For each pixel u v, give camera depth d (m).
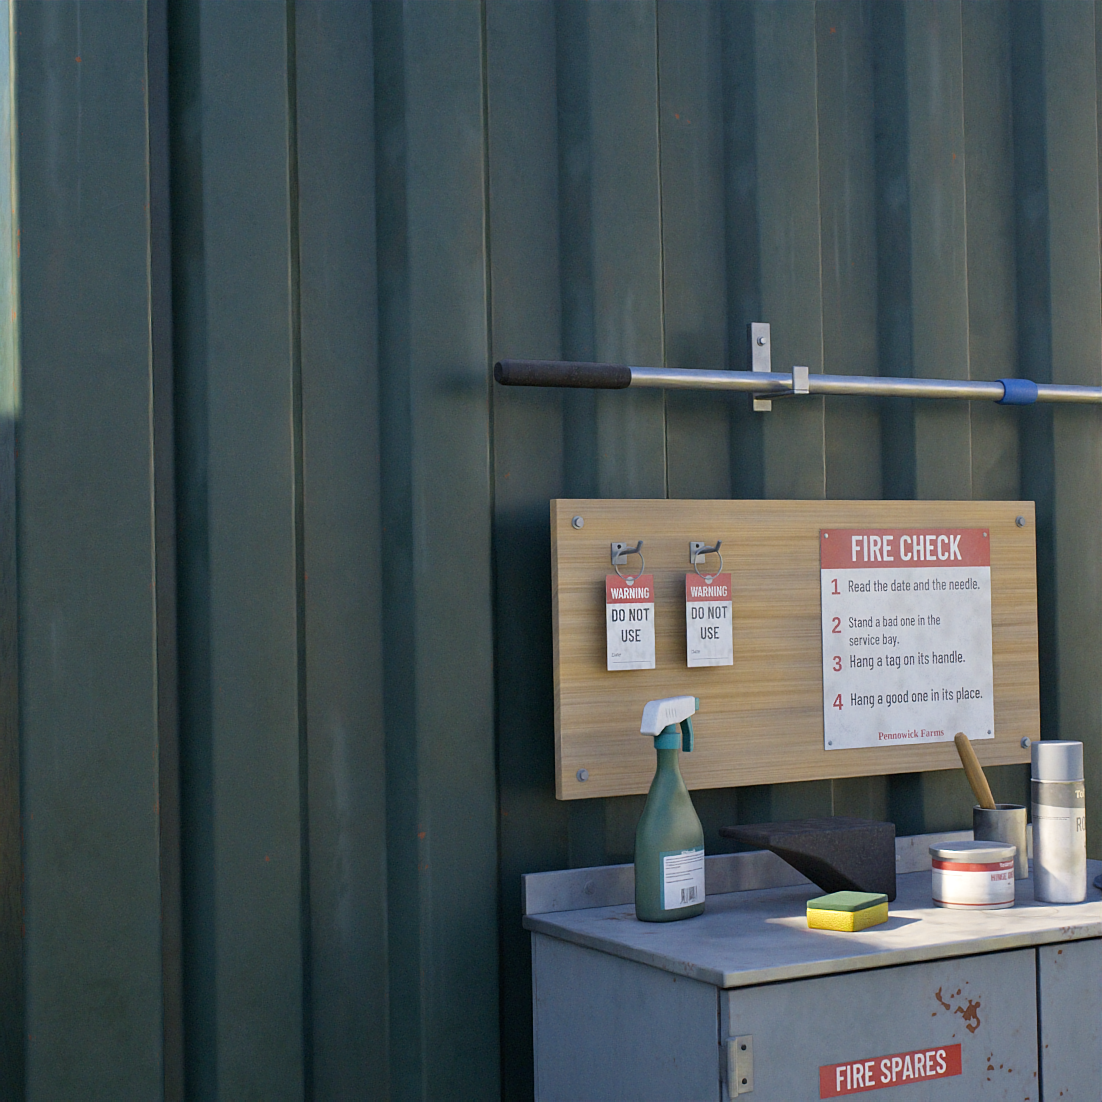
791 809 2.769
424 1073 2.489
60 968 2.261
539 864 2.624
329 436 2.493
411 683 2.499
